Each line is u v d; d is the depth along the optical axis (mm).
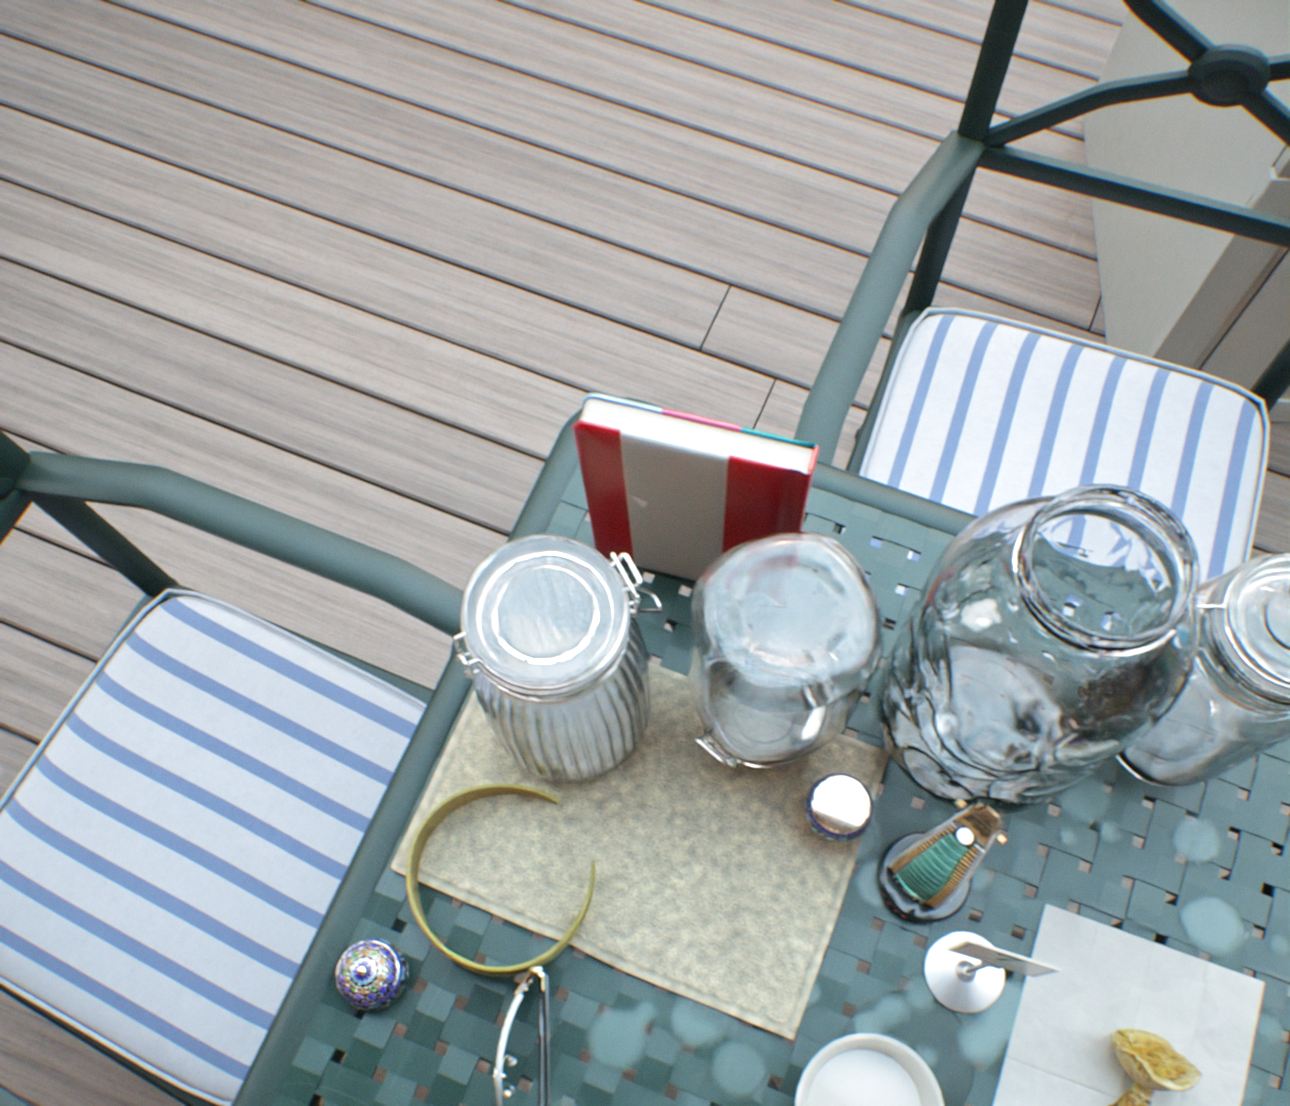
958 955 818
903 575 924
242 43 2062
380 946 799
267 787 1125
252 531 1001
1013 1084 794
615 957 819
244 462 1782
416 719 1156
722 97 2017
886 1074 789
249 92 2023
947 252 1283
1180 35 1024
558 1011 814
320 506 1757
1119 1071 797
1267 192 1339
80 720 1153
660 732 874
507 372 1834
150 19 2080
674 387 1825
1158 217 1650
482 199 1957
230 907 1087
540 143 1986
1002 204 1940
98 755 1136
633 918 828
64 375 1834
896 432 1260
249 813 1117
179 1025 1054
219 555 1729
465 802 852
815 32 2066
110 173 1967
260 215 1937
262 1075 799
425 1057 803
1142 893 840
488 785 832
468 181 1958
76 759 1136
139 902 1088
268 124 2007
